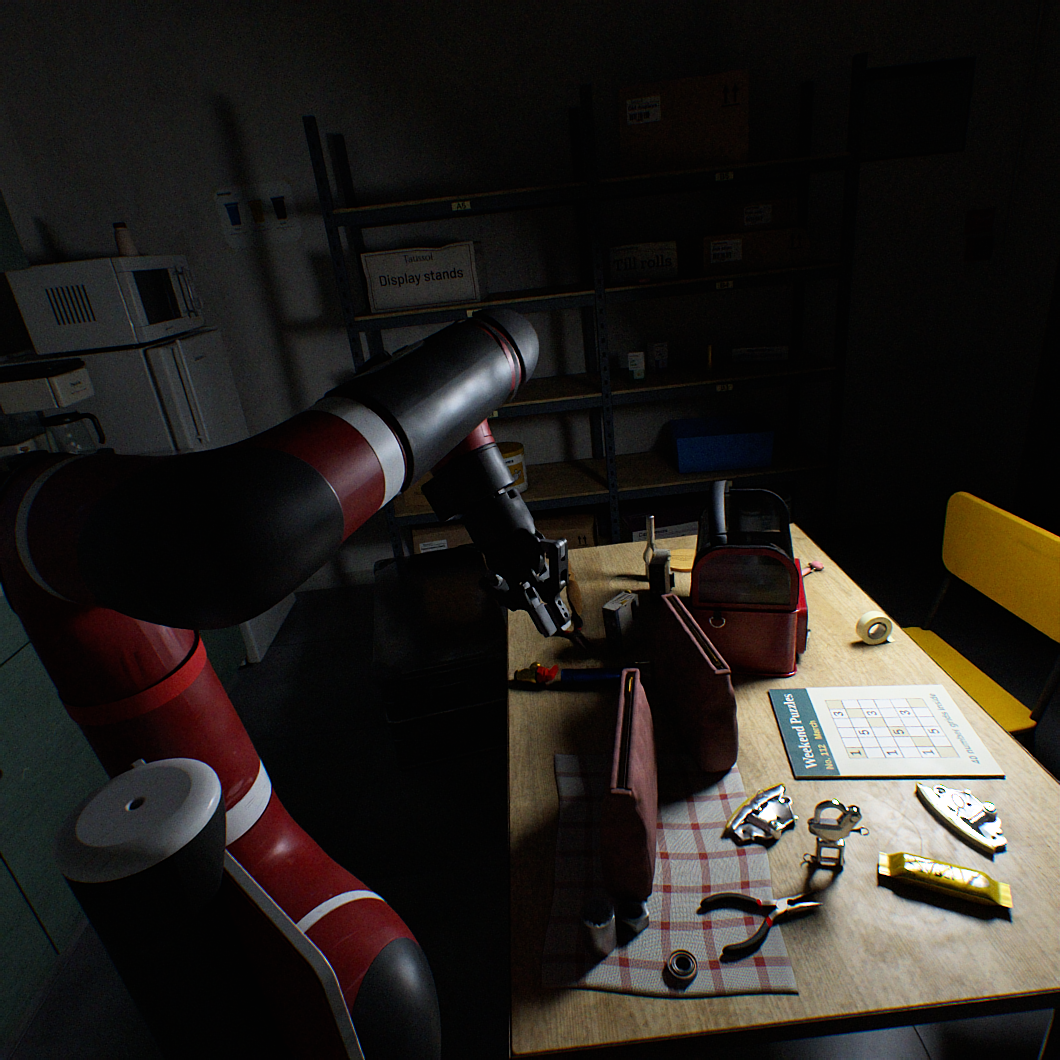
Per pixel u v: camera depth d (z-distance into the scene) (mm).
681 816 870
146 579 367
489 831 1812
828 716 1005
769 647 1097
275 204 2608
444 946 1523
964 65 2540
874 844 802
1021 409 2974
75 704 498
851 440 3102
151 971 365
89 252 2642
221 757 558
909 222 2748
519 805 917
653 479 2713
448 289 2415
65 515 402
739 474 2663
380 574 2523
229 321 2767
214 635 2340
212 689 561
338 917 550
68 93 2438
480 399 584
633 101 2238
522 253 2723
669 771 943
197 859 361
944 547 1586
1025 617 1367
